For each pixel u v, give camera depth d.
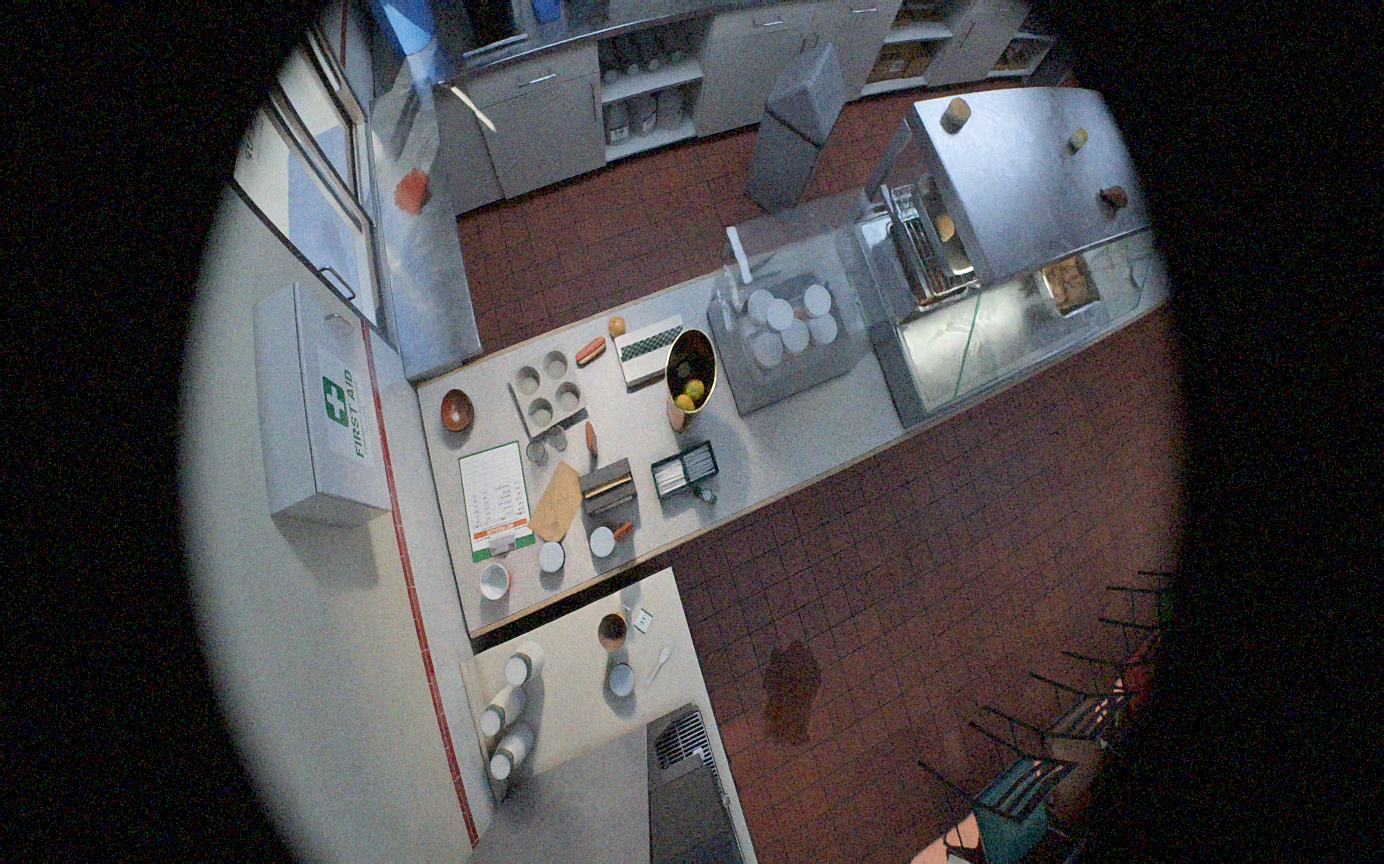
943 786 2.226
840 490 2.657
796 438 1.733
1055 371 2.958
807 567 2.562
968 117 1.222
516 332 2.634
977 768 2.453
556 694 1.503
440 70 1.876
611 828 0.928
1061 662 2.608
